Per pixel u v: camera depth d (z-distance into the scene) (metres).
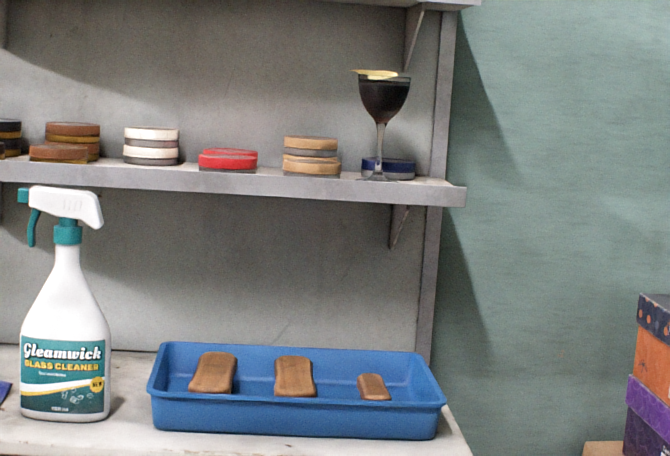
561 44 1.455
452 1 1.229
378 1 1.318
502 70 1.455
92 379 1.155
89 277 1.442
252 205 1.441
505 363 1.520
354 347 1.480
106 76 1.402
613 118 1.475
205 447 1.118
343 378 1.369
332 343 1.477
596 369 1.530
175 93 1.411
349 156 1.439
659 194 1.496
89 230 1.432
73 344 1.143
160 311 1.455
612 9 1.451
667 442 1.289
